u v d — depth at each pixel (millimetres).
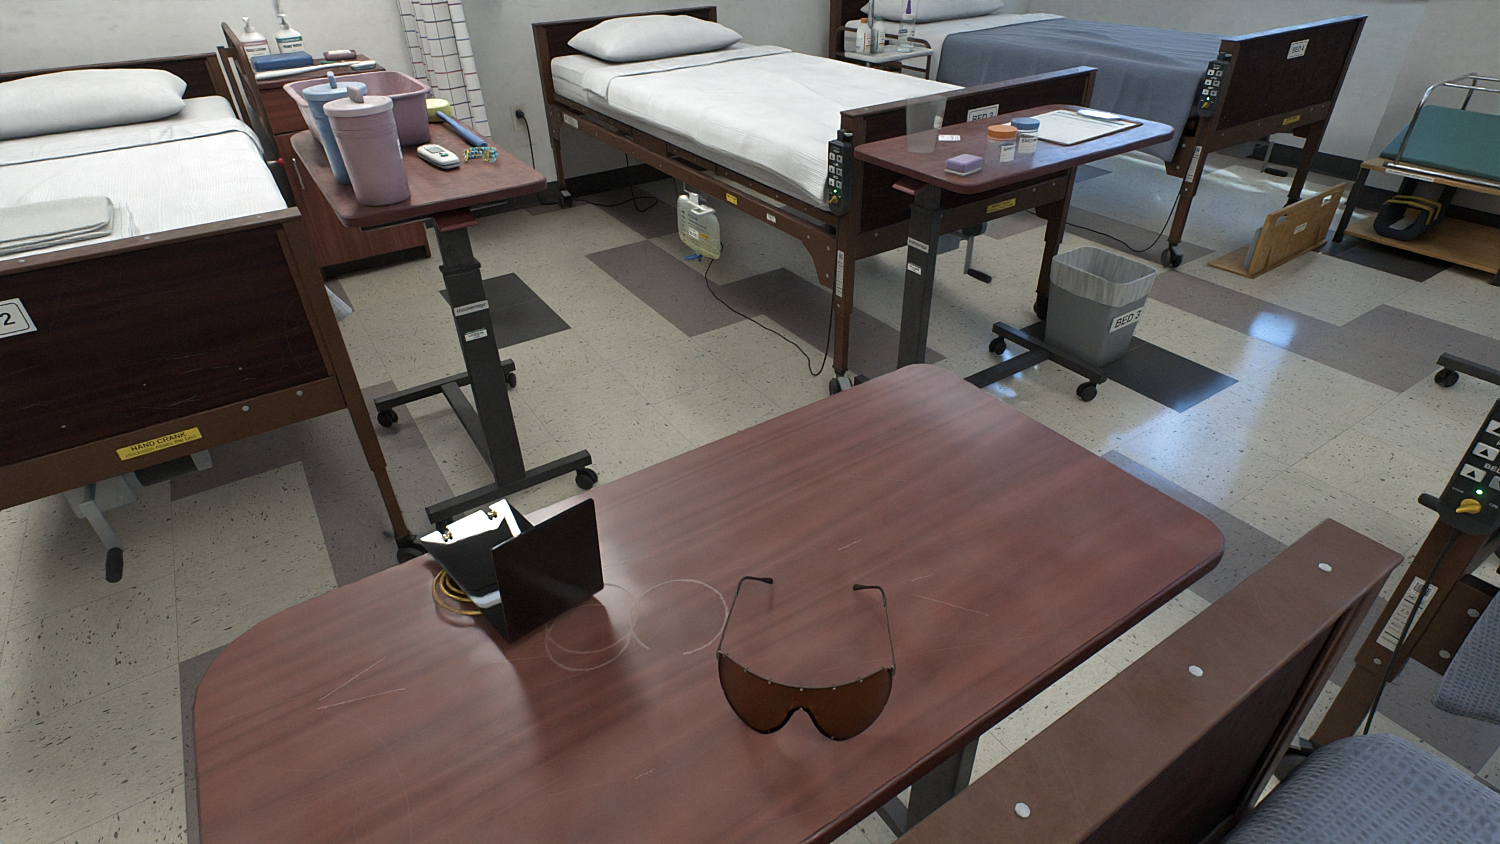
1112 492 714
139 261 1243
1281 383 2355
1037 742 454
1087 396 2278
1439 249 3037
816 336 2674
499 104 3594
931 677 551
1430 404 2243
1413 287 2886
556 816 473
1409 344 2534
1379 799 542
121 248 1217
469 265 1583
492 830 467
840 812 471
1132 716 467
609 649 578
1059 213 2520
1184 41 3362
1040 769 440
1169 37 3453
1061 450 769
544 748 511
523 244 3457
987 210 2308
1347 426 2162
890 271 3118
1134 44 3320
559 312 2876
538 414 2307
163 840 1274
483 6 3379
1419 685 1463
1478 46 3101
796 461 764
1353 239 3284
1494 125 2968
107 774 1374
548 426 2253
